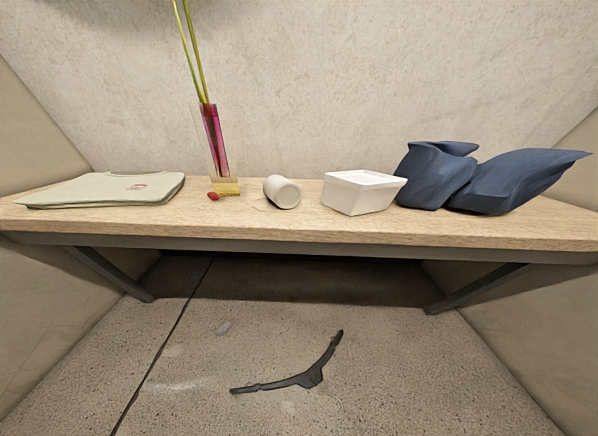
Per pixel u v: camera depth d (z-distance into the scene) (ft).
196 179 1.807
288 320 2.169
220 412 1.476
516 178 1.040
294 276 2.786
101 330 2.018
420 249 1.274
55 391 1.564
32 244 1.501
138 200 1.181
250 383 1.642
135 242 1.340
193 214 1.147
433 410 1.515
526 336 1.666
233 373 1.704
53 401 1.509
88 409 1.473
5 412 1.417
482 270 2.071
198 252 3.040
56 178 1.625
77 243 1.378
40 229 1.119
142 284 2.586
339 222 1.100
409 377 1.709
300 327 2.099
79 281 1.871
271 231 1.051
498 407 1.541
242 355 1.836
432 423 1.449
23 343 1.490
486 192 1.102
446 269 2.525
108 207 1.206
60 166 1.647
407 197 1.228
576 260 1.302
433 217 1.189
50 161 1.576
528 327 1.657
